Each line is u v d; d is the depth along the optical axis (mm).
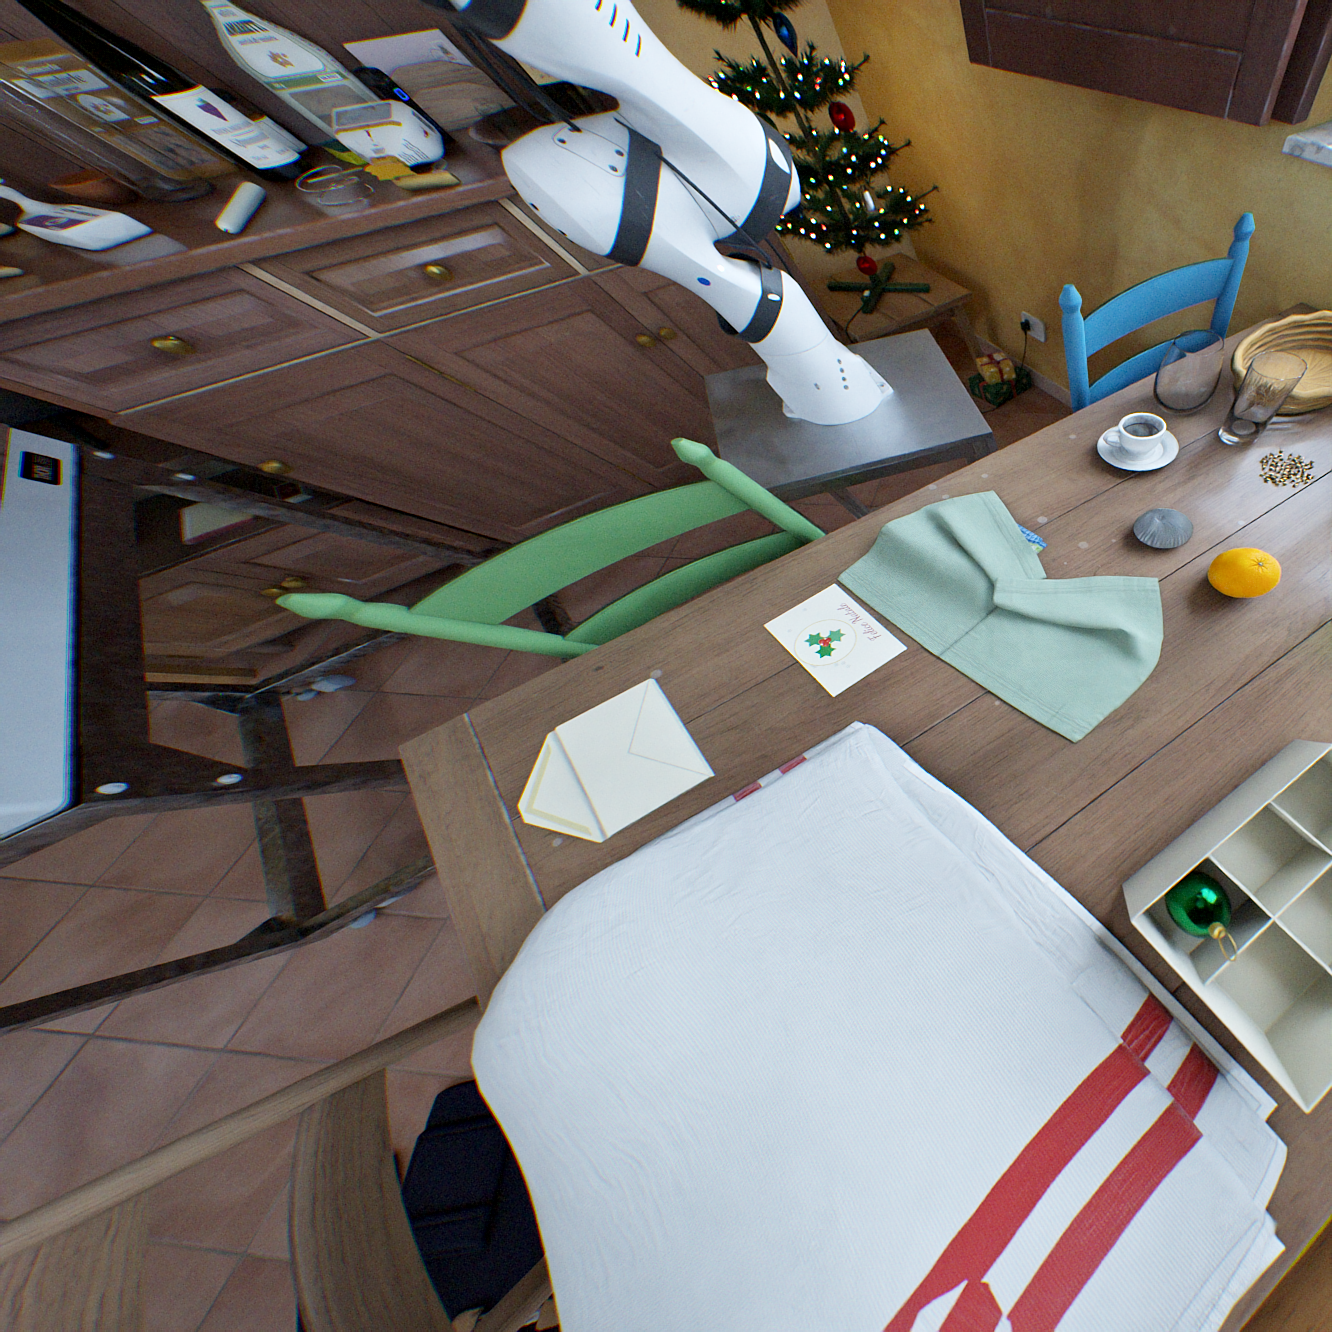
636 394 1181
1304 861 376
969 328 1548
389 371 900
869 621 508
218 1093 858
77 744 491
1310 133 634
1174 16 581
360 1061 453
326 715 1201
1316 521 562
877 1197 269
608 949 317
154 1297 743
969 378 1668
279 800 1010
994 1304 256
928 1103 302
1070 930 365
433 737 458
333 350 848
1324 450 618
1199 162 772
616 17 313
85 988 700
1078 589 521
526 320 951
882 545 544
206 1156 375
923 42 976
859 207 1260
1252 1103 321
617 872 353
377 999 919
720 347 1203
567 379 1073
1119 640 484
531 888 394
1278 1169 302
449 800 429
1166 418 654
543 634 504
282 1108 409
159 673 1122
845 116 933
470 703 1209
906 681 476
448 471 1088
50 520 615
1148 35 610
